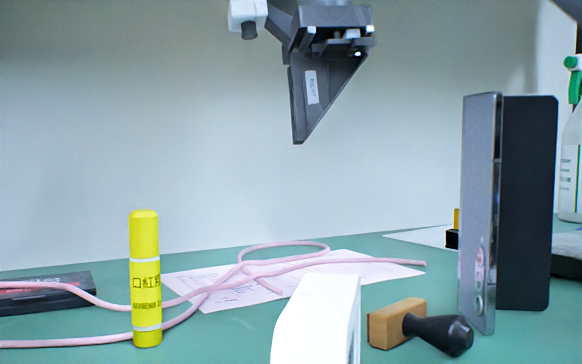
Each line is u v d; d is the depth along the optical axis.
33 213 0.661
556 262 0.541
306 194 0.818
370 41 0.528
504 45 0.957
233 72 0.750
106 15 0.673
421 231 0.798
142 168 0.711
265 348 0.376
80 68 0.667
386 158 0.874
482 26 0.931
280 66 0.779
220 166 0.756
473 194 0.411
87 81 0.672
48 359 0.362
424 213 0.919
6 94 0.636
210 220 0.758
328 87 0.555
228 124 0.755
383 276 0.555
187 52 0.721
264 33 0.764
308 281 0.213
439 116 0.911
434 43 0.891
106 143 0.689
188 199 0.741
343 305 0.184
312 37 0.526
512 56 0.967
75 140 0.673
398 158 0.884
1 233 0.648
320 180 0.826
